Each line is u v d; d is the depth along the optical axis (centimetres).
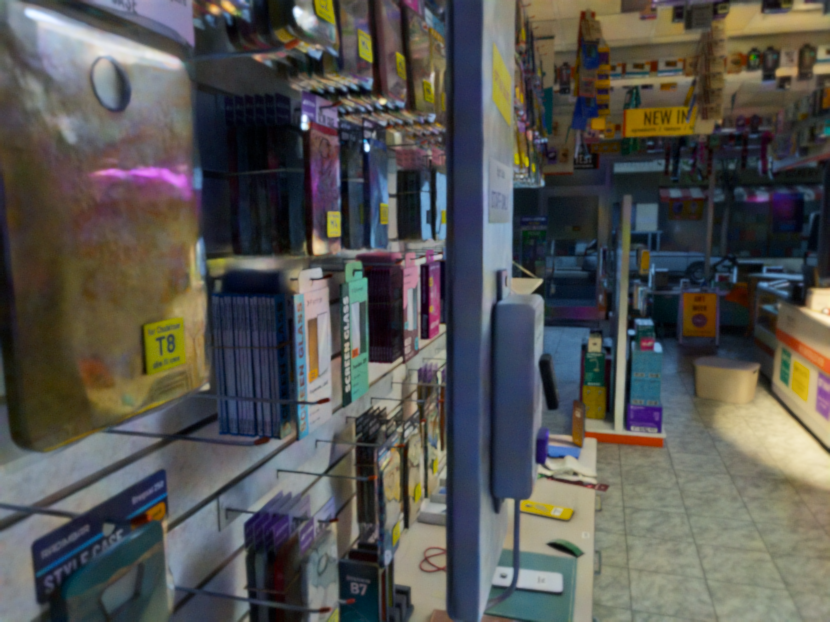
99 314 33.5
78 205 31.9
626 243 440.9
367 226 91.0
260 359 71.9
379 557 102.1
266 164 73.6
